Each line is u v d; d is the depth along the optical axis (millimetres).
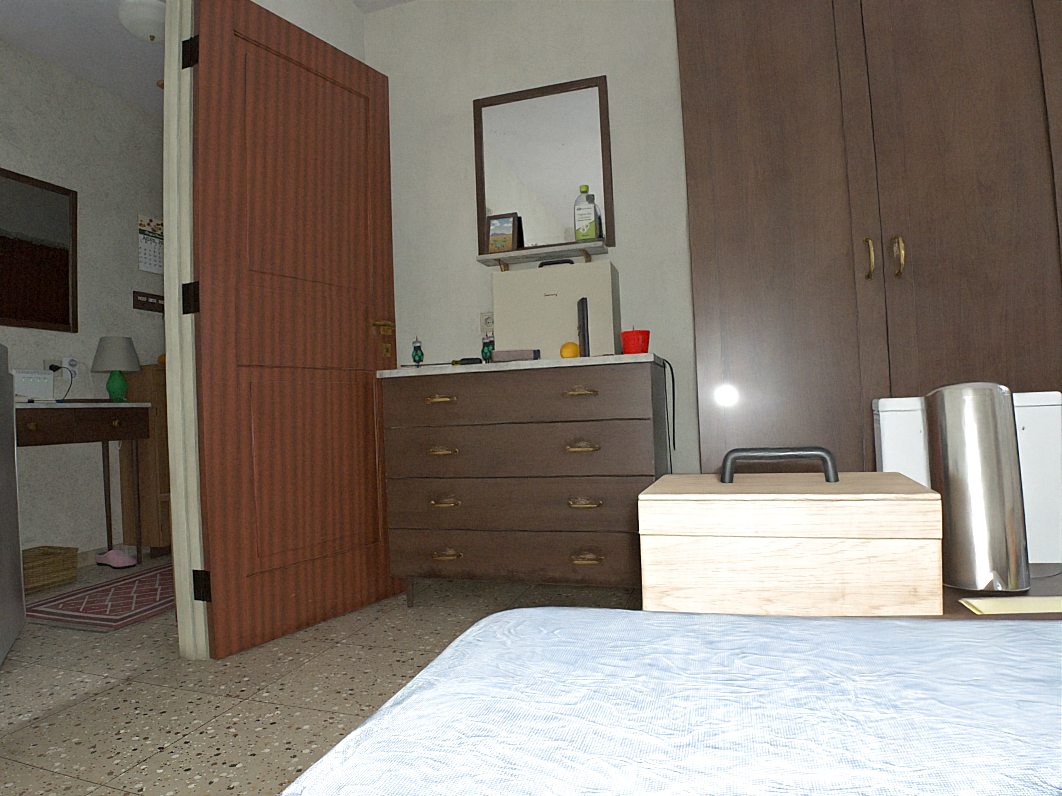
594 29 2464
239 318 1876
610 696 360
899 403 1133
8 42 2718
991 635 401
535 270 2240
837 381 1672
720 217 1760
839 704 332
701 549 676
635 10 2416
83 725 1378
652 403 1960
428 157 2673
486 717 335
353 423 2250
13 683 1606
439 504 2099
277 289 1999
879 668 371
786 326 1710
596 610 510
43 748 1270
